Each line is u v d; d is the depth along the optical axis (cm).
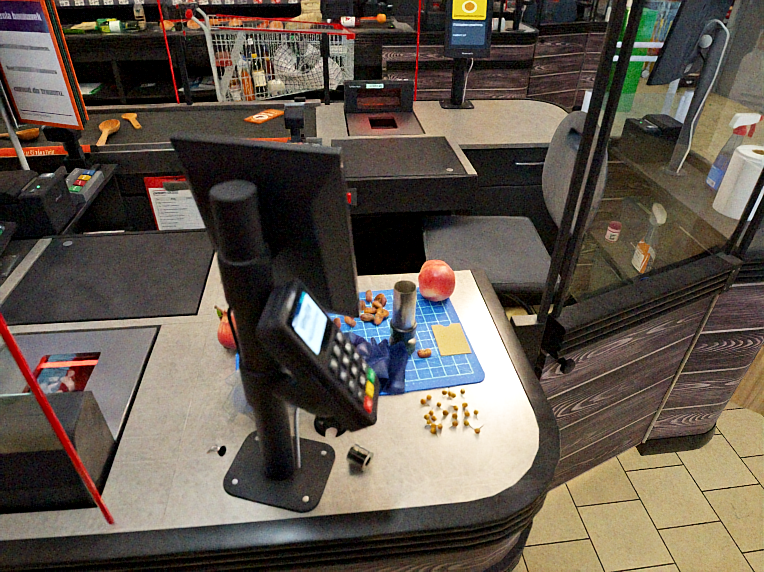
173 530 67.9
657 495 162.3
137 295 111.1
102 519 69.3
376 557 72.1
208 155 53.1
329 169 50.7
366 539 68.4
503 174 198.4
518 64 399.9
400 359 92.3
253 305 54.7
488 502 72.0
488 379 92.1
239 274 52.1
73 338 99.4
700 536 150.9
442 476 75.8
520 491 73.5
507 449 79.8
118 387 89.2
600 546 148.7
